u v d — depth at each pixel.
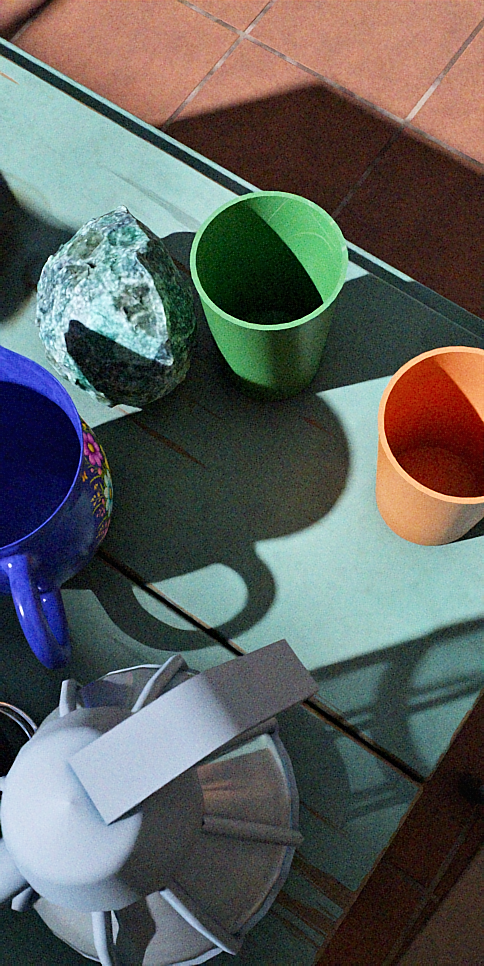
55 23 1.589
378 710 0.512
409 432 0.530
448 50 1.552
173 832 0.228
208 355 0.578
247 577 0.535
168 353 0.505
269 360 0.505
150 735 0.215
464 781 1.193
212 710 0.221
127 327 0.495
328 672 0.518
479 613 0.526
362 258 0.623
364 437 0.559
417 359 0.458
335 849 0.491
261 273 0.547
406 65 1.545
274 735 0.360
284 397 0.563
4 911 0.486
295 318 0.580
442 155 1.491
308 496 0.549
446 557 0.536
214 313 0.475
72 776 0.212
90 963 0.477
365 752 0.505
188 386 0.572
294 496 0.549
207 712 0.220
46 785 0.212
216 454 0.558
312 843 0.492
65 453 0.541
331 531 0.542
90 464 0.461
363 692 0.515
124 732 0.215
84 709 0.247
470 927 0.740
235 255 0.524
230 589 0.534
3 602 0.535
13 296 0.593
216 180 0.644
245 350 0.498
